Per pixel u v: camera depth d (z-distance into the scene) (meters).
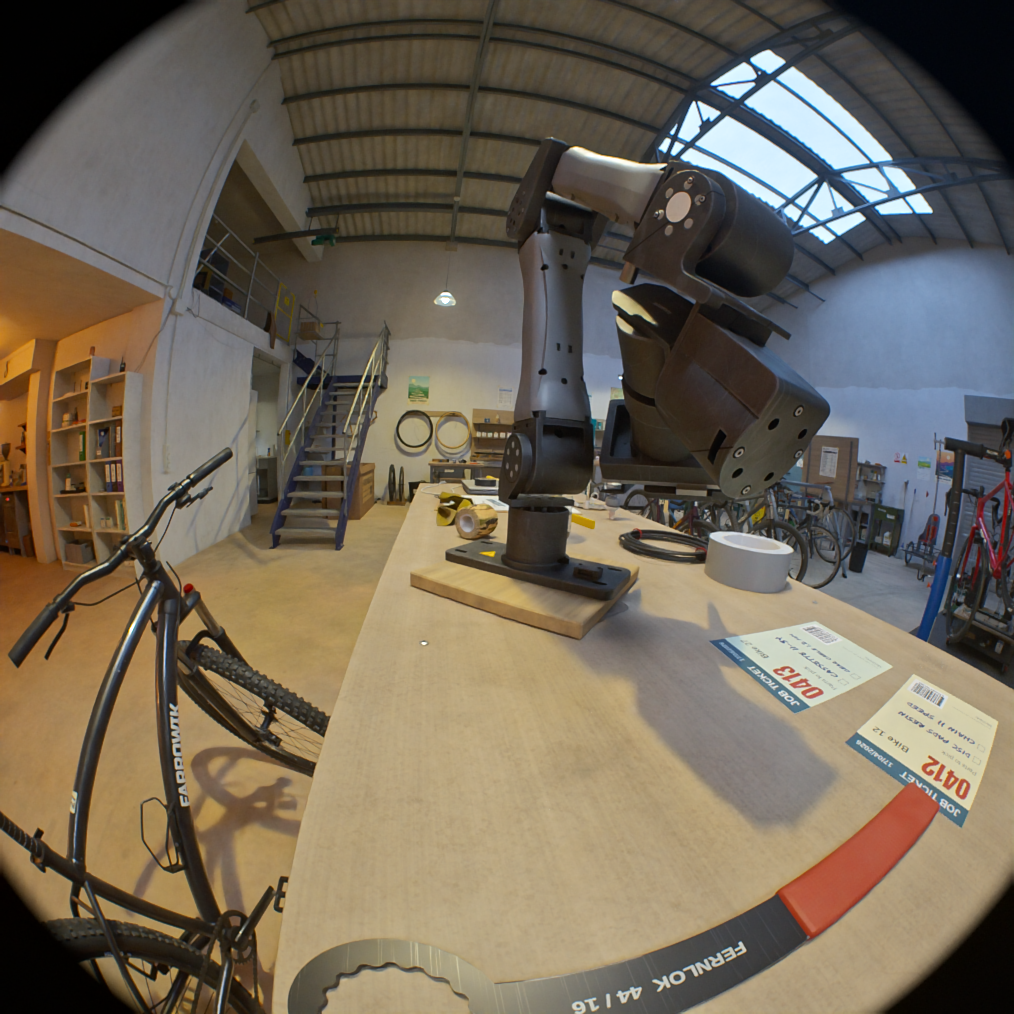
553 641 0.274
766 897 0.065
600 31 1.456
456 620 0.300
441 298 4.884
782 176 3.261
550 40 1.763
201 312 2.690
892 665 0.193
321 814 0.109
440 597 0.344
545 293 0.305
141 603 0.460
